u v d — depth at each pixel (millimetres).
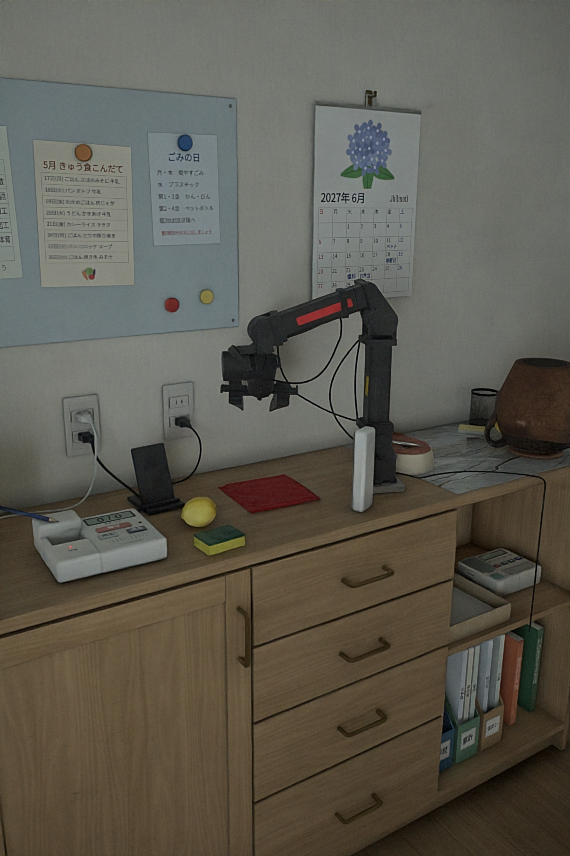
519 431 1892
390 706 1729
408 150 1921
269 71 1678
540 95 2138
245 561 1406
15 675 1217
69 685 1275
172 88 1570
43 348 1554
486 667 2036
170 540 1458
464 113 2005
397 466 1817
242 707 1487
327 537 1502
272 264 1799
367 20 1781
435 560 1693
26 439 1580
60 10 1421
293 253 1823
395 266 1988
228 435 1846
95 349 1614
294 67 1708
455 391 2237
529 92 2113
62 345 1574
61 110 1458
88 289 1569
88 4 1445
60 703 1274
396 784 1810
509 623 1956
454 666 2001
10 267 1475
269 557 1434
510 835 1931
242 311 1785
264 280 1797
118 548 1322
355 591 1580
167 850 1479
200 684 1425
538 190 2225
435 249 2064
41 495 1626
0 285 1474
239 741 1504
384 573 1614
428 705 1804
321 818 1693
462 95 1987
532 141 2164
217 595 1389
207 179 1651
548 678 2232
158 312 1665
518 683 2168
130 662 1330
